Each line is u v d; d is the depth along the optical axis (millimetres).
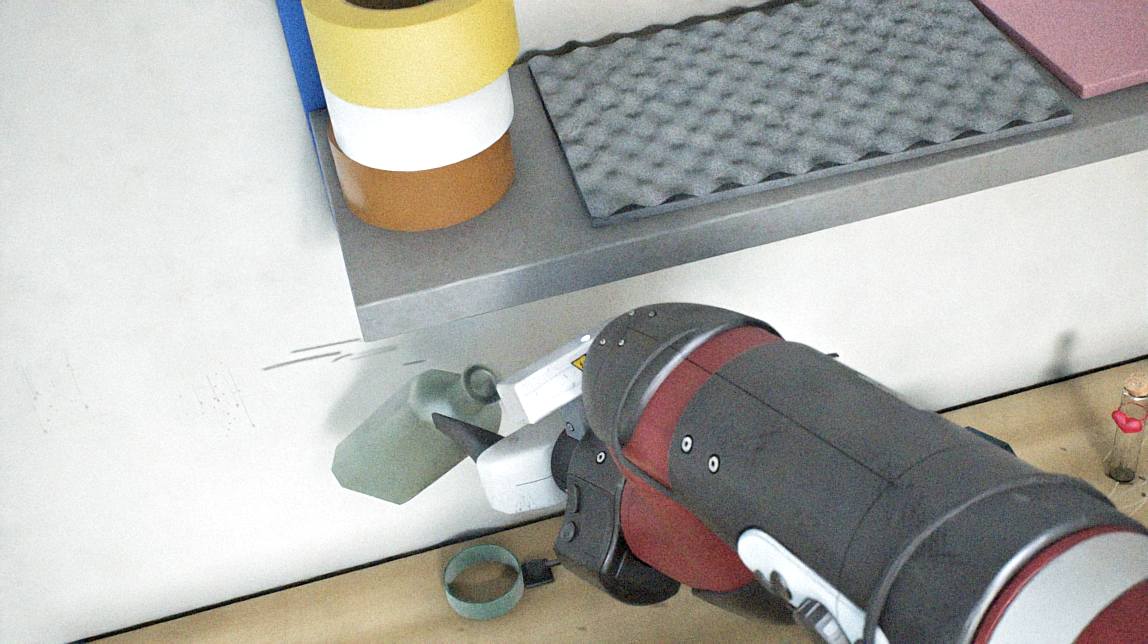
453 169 876
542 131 967
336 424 1214
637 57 1005
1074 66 944
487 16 811
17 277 1055
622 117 954
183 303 1104
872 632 499
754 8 1076
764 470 560
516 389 835
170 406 1159
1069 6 1000
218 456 1202
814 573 530
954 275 1292
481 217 901
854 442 538
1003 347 1364
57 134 996
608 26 1054
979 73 947
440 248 882
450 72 813
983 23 993
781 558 547
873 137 909
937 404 1388
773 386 586
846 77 967
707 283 1224
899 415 548
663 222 879
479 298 866
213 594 1295
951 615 469
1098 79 930
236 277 1102
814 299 1266
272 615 1278
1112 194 1282
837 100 942
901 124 914
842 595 517
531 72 1014
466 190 889
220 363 1146
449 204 889
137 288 1086
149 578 1264
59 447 1155
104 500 1199
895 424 541
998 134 907
